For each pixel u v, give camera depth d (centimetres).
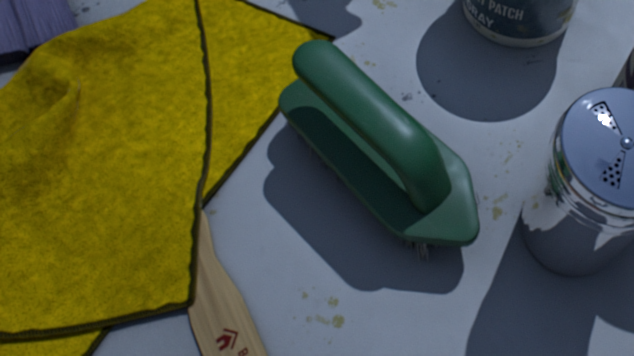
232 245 33.3
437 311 32.3
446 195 32.8
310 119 35.1
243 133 37.6
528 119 41.0
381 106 31.2
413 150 30.1
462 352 31.2
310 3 45.5
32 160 32.5
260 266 32.8
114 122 36.8
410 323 31.8
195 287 31.2
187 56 40.5
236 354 29.6
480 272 33.9
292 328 31.0
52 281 30.5
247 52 41.6
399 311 32.1
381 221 32.1
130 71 39.3
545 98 42.3
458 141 39.2
